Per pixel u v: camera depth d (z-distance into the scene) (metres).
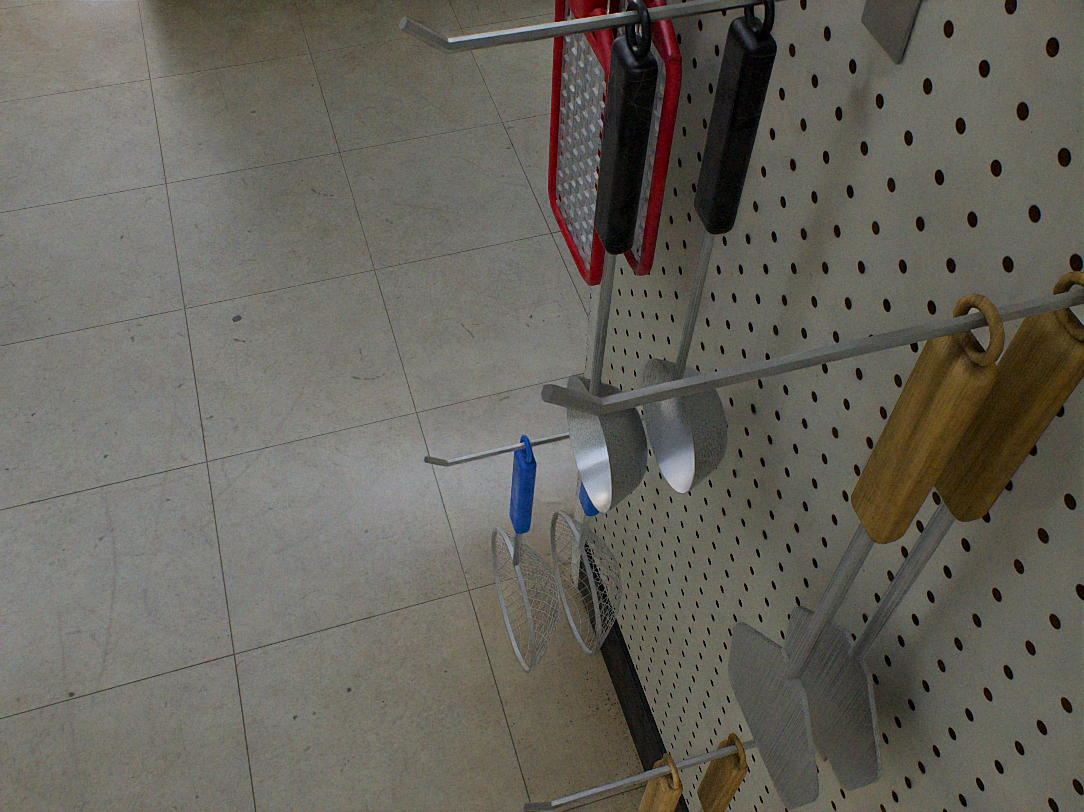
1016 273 0.397
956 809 0.541
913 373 0.343
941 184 0.429
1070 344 0.325
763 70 0.422
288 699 1.305
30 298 1.692
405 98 2.009
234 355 1.629
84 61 2.058
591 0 0.574
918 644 0.538
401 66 2.067
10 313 1.673
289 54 2.084
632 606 1.138
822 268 0.542
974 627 0.483
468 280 1.730
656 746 1.157
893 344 0.304
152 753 1.265
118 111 1.971
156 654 1.338
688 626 0.943
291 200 1.837
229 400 1.577
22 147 1.907
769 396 0.646
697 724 0.992
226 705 1.300
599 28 0.395
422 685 1.318
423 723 1.289
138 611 1.373
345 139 1.935
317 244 1.774
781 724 0.545
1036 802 0.469
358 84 2.031
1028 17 0.361
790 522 0.661
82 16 2.145
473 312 1.689
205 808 1.228
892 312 0.487
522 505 0.850
